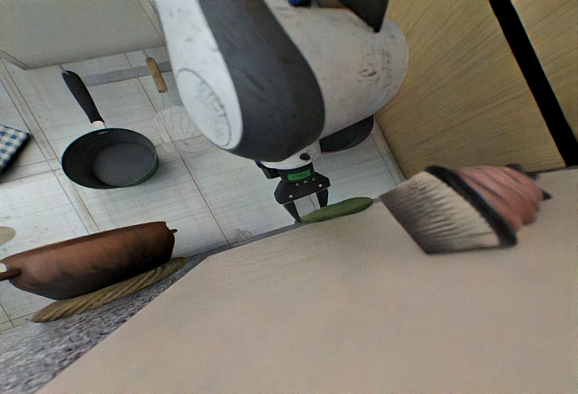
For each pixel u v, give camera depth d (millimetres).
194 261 352
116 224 435
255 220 475
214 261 290
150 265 273
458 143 361
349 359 60
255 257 236
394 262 115
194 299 154
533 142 271
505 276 76
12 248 408
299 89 85
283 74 78
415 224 93
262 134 100
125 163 427
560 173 203
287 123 94
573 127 234
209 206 462
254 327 91
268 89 81
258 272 174
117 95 443
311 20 89
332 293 101
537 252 85
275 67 76
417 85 377
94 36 394
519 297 64
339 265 135
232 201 469
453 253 105
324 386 54
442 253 108
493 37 257
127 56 448
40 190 418
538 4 215
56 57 412
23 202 413
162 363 85
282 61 77
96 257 223
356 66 107
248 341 82
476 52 279
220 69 79
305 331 79
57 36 376
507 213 79
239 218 470
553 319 54
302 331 79
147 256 266
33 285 208
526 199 79
